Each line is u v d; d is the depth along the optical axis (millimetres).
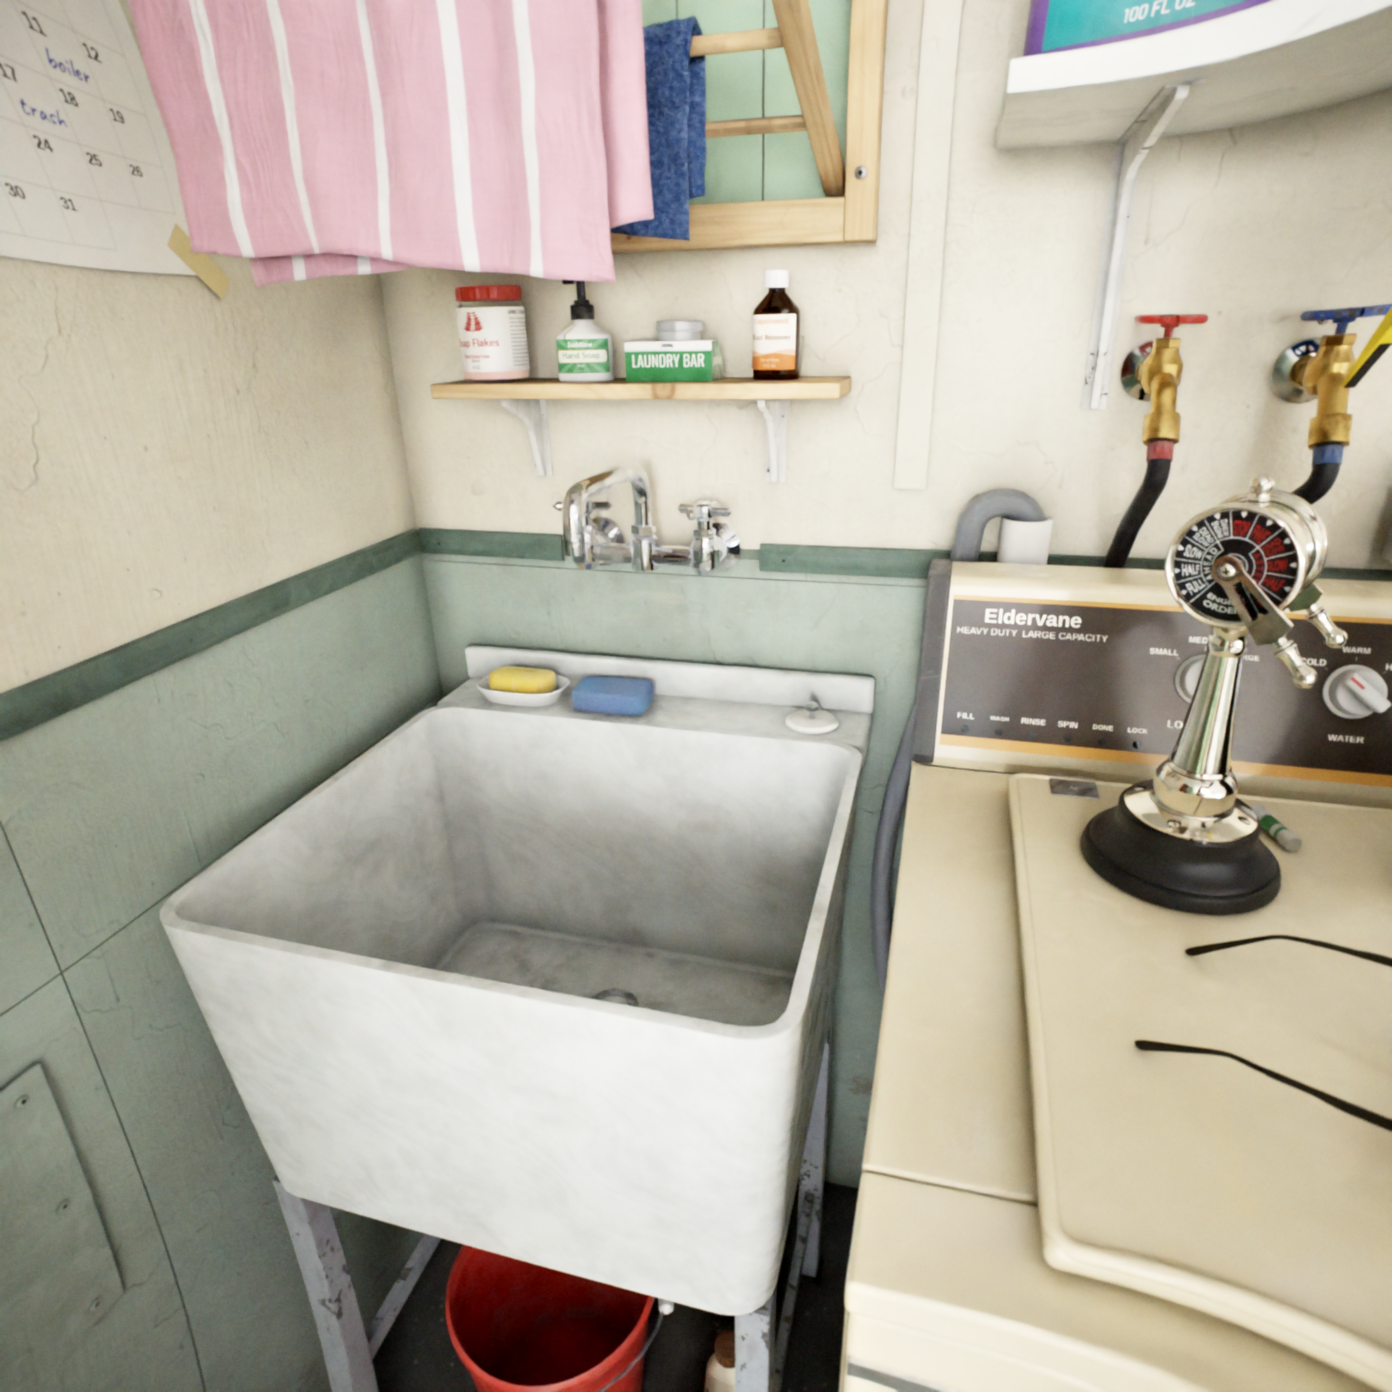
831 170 831
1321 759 787
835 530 1033
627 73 506
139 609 780
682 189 702
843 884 944
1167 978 563
